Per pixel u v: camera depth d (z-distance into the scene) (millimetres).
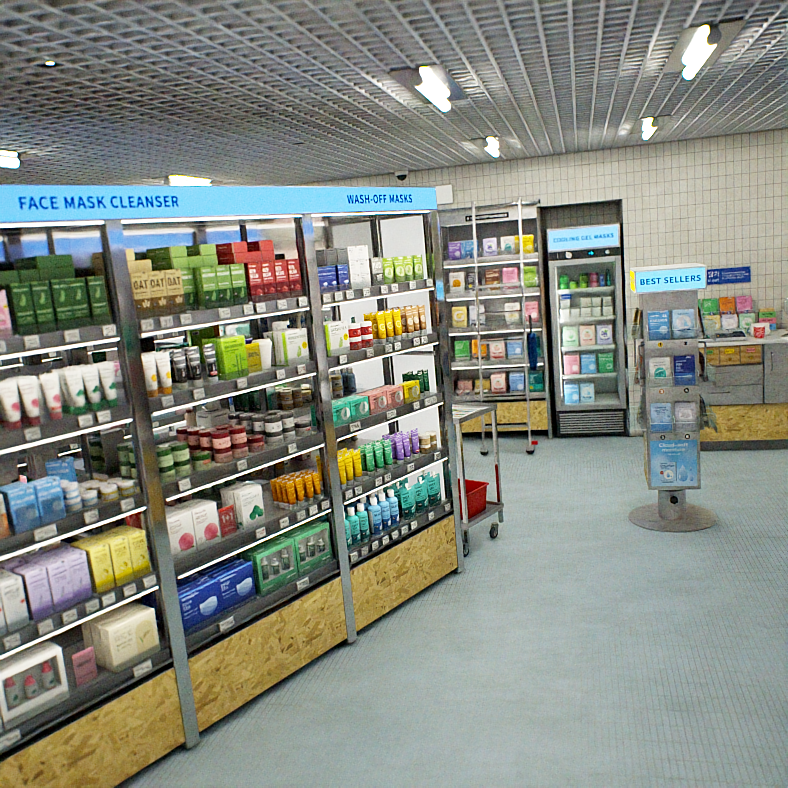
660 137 6237
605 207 7293
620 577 4218
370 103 3676
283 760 2933
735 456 6182
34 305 2515
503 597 4107
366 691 3344
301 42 2541
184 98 3268
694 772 2671
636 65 3388
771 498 5193
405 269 4011
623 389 6984
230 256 3235
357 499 4069
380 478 3863
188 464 3022
